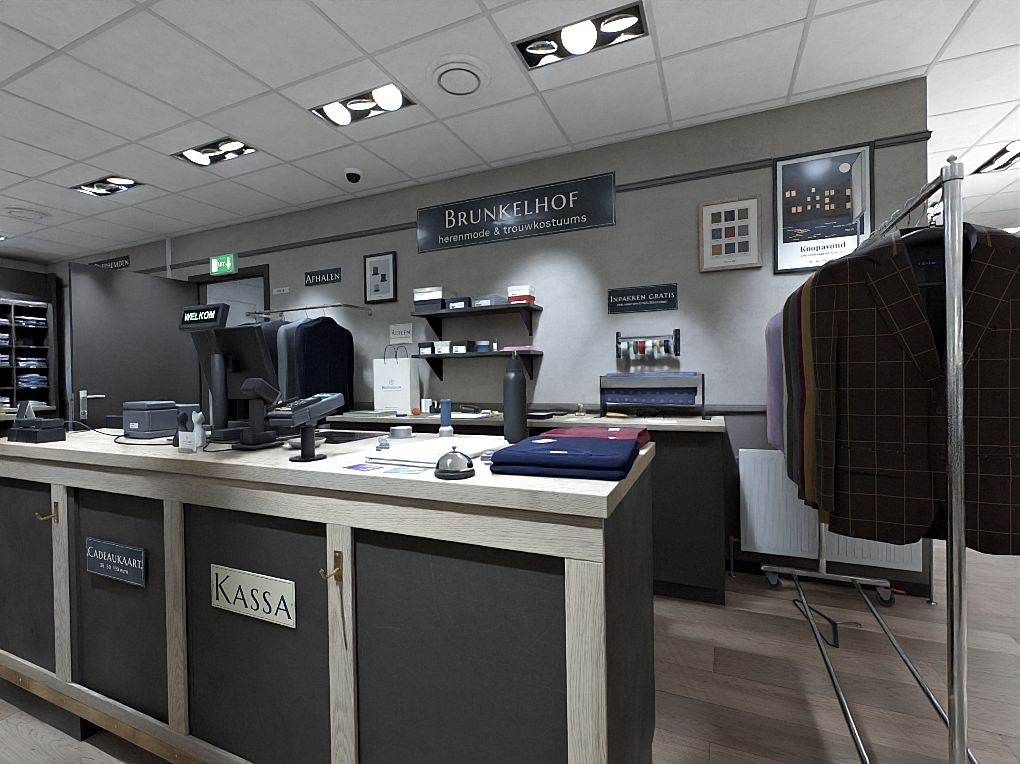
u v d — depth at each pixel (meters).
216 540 1.241
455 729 0.954
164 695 1.359
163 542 1.351
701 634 2.089
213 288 5.548
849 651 1.943
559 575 0.861
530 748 0.889
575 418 2.771
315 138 2.875
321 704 1.100
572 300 3.116
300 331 3.311
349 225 3.865
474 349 3.416
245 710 1.206
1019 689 1.696
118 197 3.732
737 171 2.704
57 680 1.551
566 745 0.860
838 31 2.046
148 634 1.386
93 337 3.896
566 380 3.141
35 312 5.639
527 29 2.001
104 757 1.462
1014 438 1.061
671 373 2.683
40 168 3.209
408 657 0.999
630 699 1.037
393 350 3.705
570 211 3.109
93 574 1.499
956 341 1.026
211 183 3.496
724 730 1.527
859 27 2.024
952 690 1.041
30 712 1.655
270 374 1.668
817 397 1.224
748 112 2.666
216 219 4.279
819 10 1.924
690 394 2.610
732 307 2.732
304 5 1.852
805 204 2.572
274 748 1.165
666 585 2.451
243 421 1.857
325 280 3.972
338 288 3.922
